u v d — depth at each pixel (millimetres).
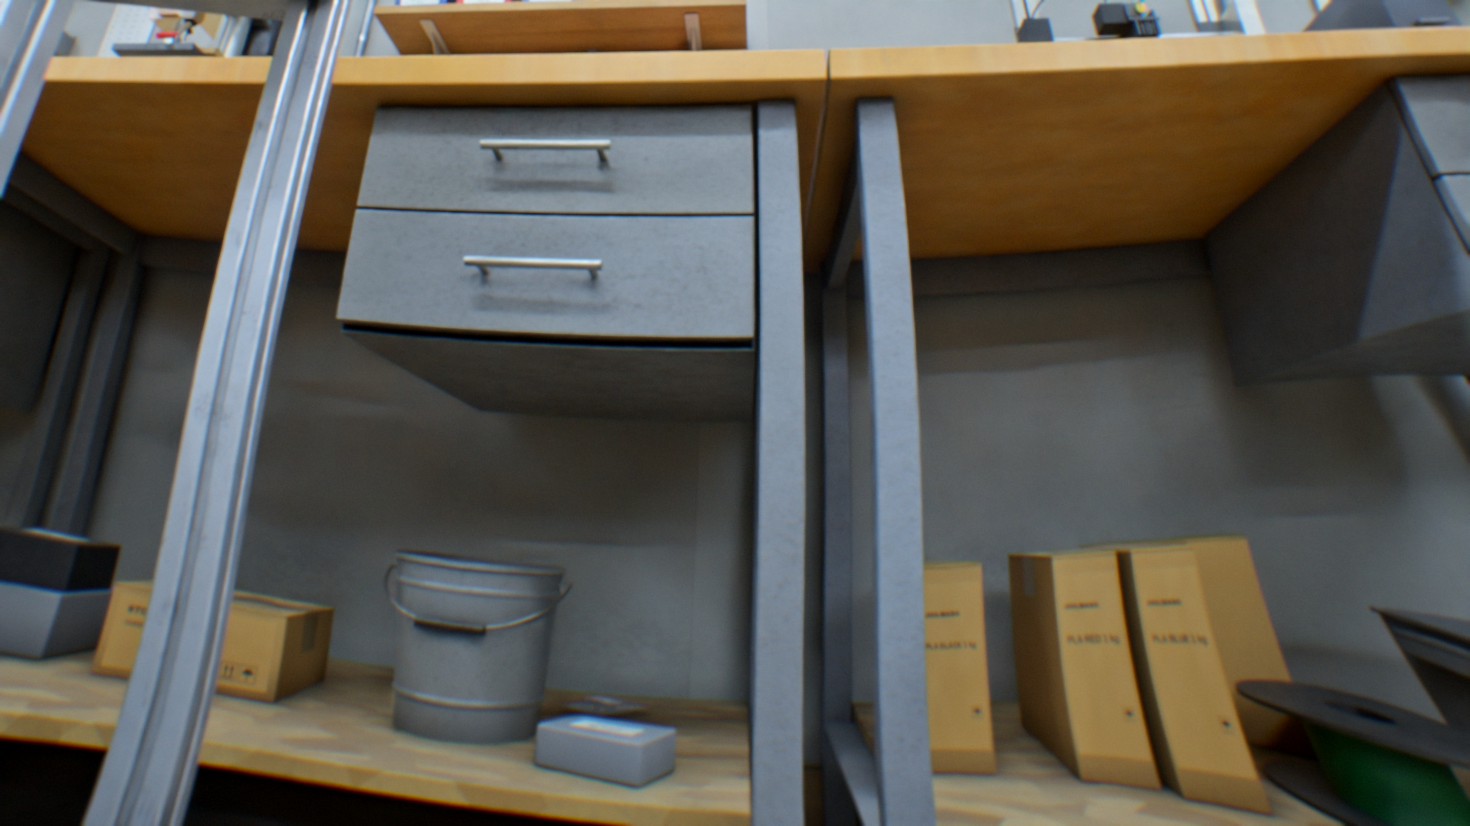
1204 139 976
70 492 1254
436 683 789
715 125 915
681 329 799
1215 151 1005
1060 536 1126
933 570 819
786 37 1696
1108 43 857
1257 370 1073
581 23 1638
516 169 913
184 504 466
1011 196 1132
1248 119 928
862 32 1681
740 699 1062
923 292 1325
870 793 701
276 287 577
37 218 1386
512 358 886
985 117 938
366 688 951
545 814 620
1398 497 1072
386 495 1292
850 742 875
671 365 870
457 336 908
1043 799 644
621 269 839
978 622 780
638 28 1642
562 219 876
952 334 1337
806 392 1320
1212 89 869
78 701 739
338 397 1395
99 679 816
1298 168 1010
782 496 696
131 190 1332
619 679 1098
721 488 1250
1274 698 744
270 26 1723
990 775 698
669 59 915
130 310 1468
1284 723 823
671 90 916
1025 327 1323
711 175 884
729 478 1258
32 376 1349
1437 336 838
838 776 940
